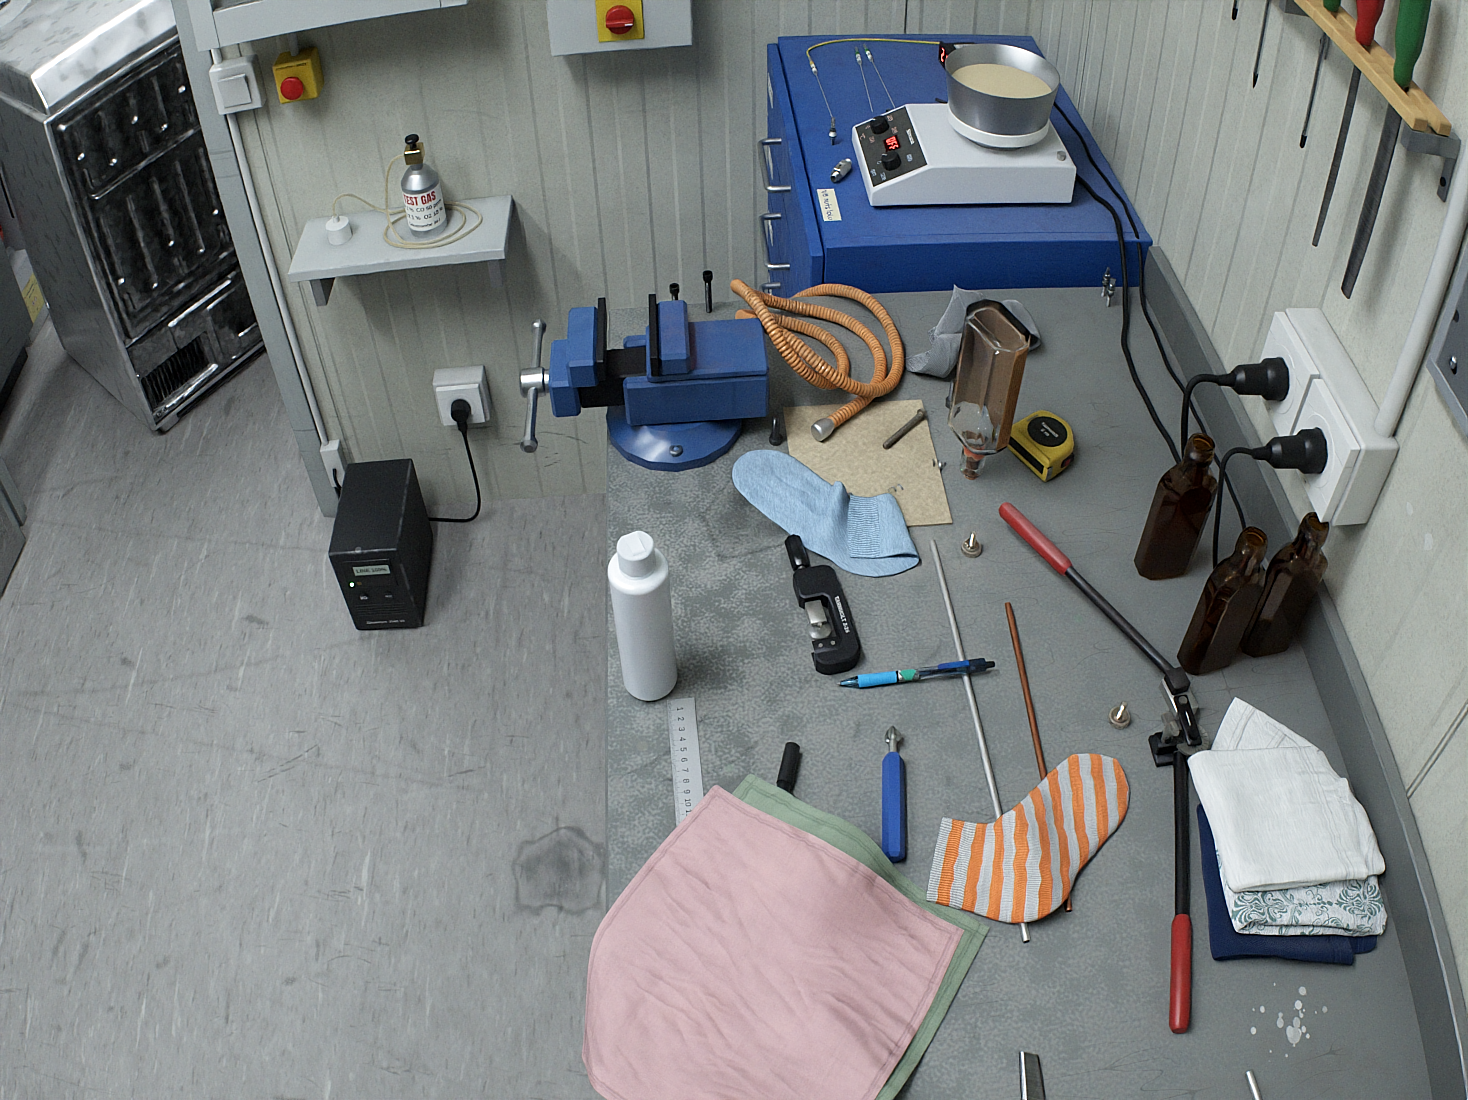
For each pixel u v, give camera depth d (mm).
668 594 950
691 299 2127
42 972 1743
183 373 2617
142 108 2186
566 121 1852
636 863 928
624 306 2129
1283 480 1093
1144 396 1260
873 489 1182
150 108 2204
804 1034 821
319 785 2016
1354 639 960
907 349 1328
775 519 1159
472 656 2197
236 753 2060
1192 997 825
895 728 992
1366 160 859
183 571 2357
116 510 2485
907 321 1361
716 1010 842
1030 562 1118
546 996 1761
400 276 2043
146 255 2380
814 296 1396
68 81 1995
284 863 1913
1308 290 1003
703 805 958
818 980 849
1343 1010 798
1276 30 979
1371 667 929
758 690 1034
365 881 1893
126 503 2498
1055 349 1324
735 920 890
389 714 2115
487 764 2042
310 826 1962
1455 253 731
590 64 1782
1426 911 786
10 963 1746
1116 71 1433
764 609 1092
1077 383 1285
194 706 2130
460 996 1760
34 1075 1605
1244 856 861
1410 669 860
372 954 1806
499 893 1879
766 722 1012
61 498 2521
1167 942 858
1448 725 796
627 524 1166
